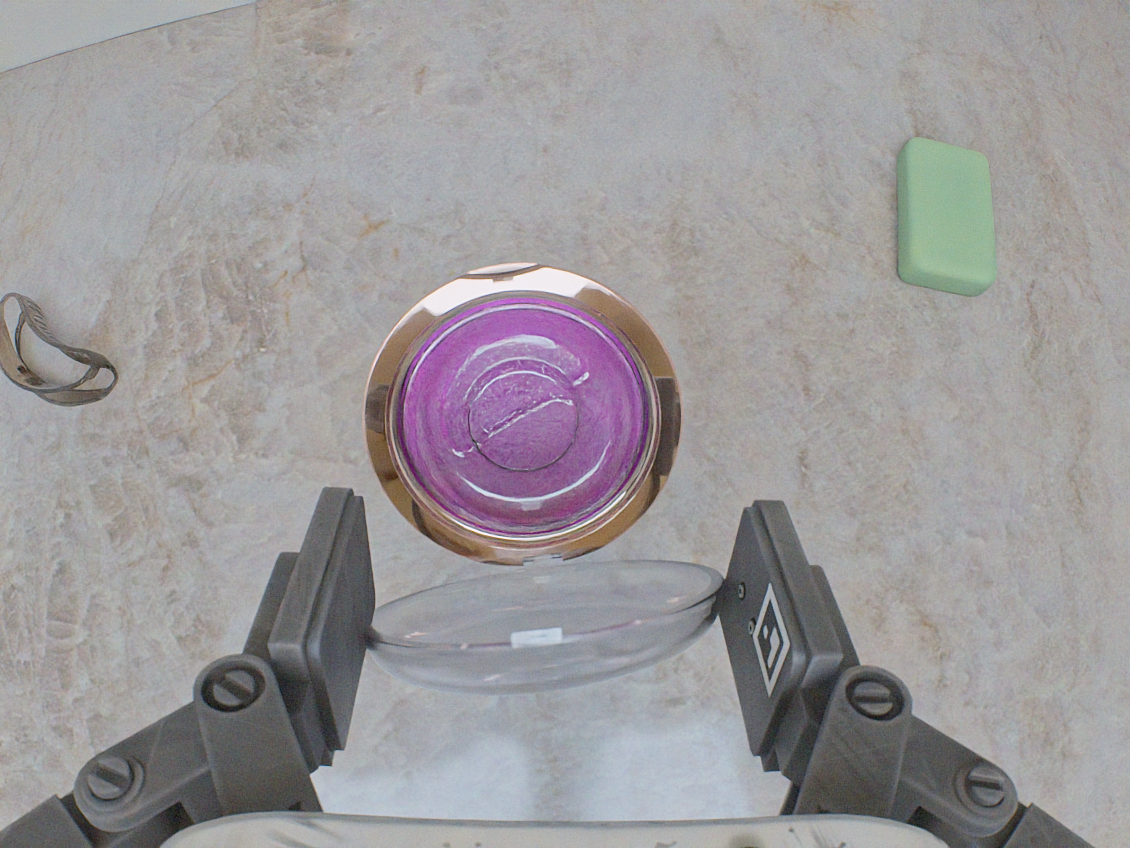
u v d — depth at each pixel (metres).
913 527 0.433
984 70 0.529
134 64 0.538
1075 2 0.557
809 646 0.110
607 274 0.479
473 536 0.191
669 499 0.440
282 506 0.441
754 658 0.130
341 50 0.534
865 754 0.096
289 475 0.446
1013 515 0.434
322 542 0.124
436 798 0.395
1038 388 0.456
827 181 0.498
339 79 0.526
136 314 0.477
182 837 0.076
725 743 0.402
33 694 0.409
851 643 0.120
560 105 0.516
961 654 0.412
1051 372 0.459
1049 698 0.402
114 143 0.517
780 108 0.515
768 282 0.477
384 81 0.525
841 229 0.488
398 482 0.183
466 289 0.169
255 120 0.518
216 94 0.526
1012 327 0.468
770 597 0.123
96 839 0.087
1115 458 0.442
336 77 0.527
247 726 0.096
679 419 0.181
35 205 0.504
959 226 0.451
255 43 0.539
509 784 0.397
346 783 0.398
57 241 0.494
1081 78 0.531
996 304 0.473
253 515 0.440
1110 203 0.496
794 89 0.520
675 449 0.183
